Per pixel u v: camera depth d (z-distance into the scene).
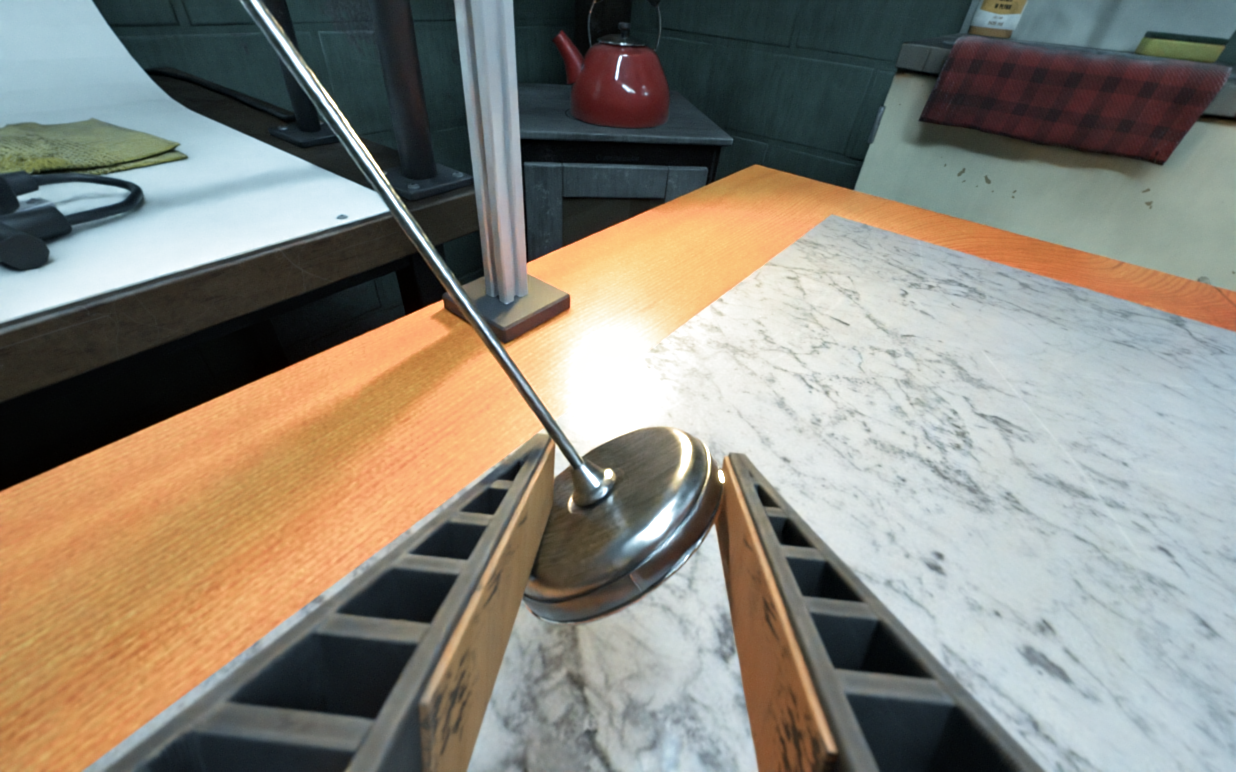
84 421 0.907
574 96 0.950
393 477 0.223
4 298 0.282
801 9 1.147
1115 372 0.328
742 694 0.164
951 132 0.703
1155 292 0.430
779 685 0.065
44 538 0.190
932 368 0.317
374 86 1.064
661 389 0.282
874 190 0.794
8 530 0.192
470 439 0.244
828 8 1.116
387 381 0.273
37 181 0.363
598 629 0.177
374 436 0.241
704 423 0.263
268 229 0.372
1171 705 0.171
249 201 0.409
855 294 0.387
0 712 0.148
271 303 0.365
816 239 0.467
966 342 0.344
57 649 0.161
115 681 0.156
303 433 0.240
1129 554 0.217
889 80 1.110
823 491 0.233
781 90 1.249
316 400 0.258
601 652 0.171
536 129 0.891
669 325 0.336
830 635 0.068
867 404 0.285
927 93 0.699
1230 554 0.221
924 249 0.466
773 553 0.079
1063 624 0.191
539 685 0.162
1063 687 0.173
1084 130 0.606
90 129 0.488
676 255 0.421
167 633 0.167
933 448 0.260
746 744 0.154
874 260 0.439
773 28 1.196
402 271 0.527
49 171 0.419
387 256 0.424
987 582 0.202
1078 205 0.660
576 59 0.926
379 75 1.063
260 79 0.904
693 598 0.189
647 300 0.360
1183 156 0.587
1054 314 0.384
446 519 0.081
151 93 0.621
